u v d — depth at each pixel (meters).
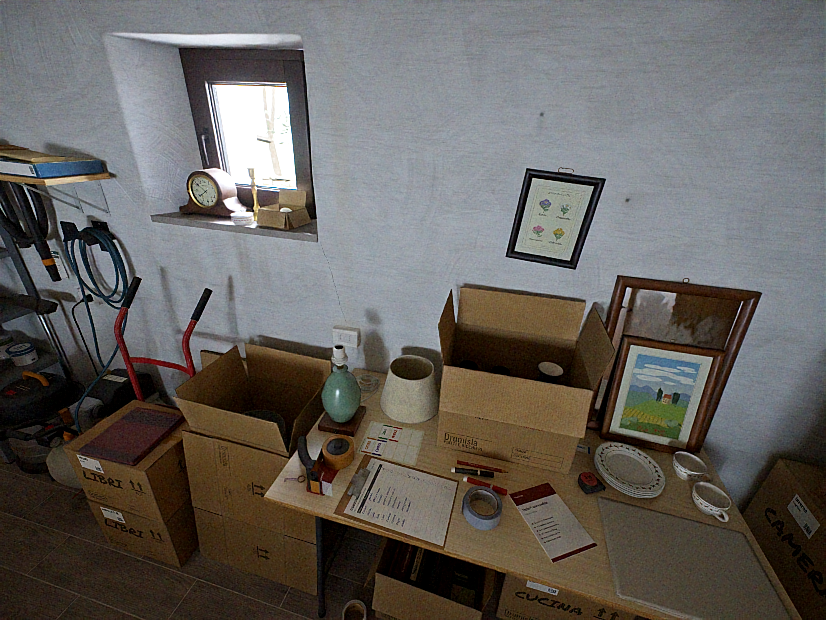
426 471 1.238
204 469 1.534
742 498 1.509
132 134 1.570
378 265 1.502
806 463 1.327
